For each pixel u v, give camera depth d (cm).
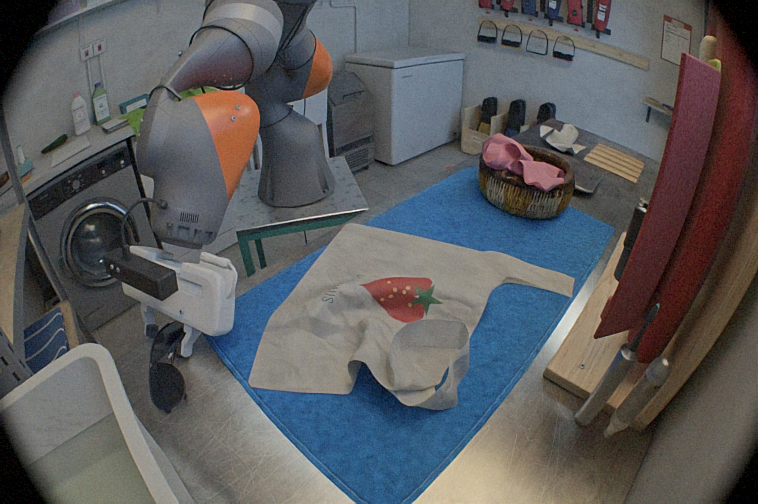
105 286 156.0
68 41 120.6
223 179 42.9
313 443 36.5
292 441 36.6
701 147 21.1
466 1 262.4
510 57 266.4
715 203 22.7
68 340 88.9
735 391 17.8
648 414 32.9
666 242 26.9
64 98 137.7
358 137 264.3
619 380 31.0
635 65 194.9
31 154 133.4
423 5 291.4
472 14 266.3
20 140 122.8
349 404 40.6
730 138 19.5
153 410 38.0
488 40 260.2
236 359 44.9
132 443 19.5
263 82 87.5
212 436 36.5
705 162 23.5
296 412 39.5
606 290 52.1
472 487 32.7
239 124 42.3
